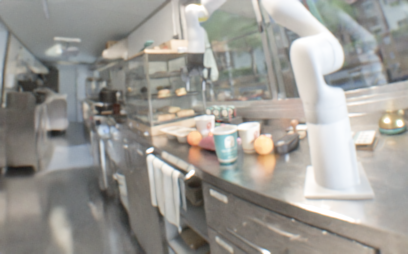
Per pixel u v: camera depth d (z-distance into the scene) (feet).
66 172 6.103
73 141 10.678
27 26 7.527
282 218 0.845
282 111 2.561
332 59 1.127
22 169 5.673
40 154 7.169
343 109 0.985
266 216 0.934
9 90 7.090
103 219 3.510
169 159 2.094
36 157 6.079
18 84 8.047
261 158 1.610
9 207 3.290
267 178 1.208
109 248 2.561
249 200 1.085
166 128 2.997
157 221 2.121
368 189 0.685
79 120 16.791
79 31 9.135
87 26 8.495
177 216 1.511
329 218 0.643
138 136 3.034
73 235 2.801
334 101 1.005
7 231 2.495
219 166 1.608
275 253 0.783
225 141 1.716
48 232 2.751
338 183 0.799
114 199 4.524
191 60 2.607
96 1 6.207
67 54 13.137
